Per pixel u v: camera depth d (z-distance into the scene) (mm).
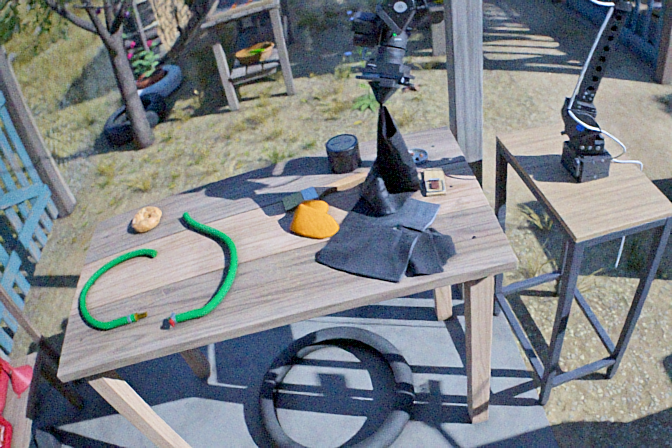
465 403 1710
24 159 2051
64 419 1654
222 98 3259
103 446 1590
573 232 1084
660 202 1146
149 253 1092
